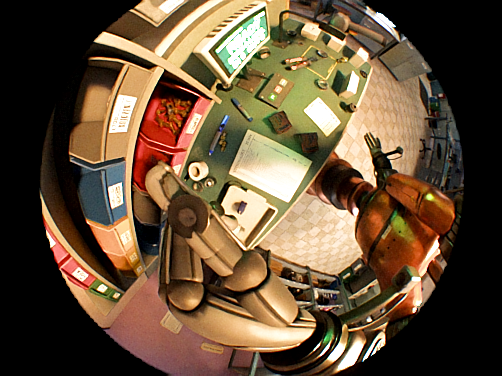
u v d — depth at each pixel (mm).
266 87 388
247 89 420
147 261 321
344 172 617
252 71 389
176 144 232
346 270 1592
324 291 1270
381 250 171
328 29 101
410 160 844
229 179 552
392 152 193
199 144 528
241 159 506
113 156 85
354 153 1126
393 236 146
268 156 485
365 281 1148
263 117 454
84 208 63
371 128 971
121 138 86
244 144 486
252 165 506
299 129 445
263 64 375
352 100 350
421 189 60
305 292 1305
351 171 603
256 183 525
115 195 108
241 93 434
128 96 62
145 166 285
